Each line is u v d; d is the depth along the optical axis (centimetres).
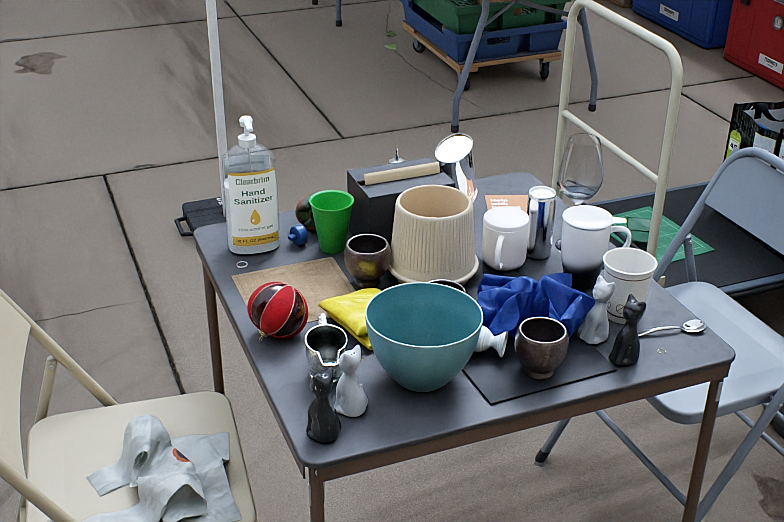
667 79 481.5
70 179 389.6
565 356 166.3
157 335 302.9
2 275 330.5
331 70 488.3
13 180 387.9
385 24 546.7
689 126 435.3
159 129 428.8
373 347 161.8
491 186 228.1
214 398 207.6
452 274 187.9
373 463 155.7
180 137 422.1
